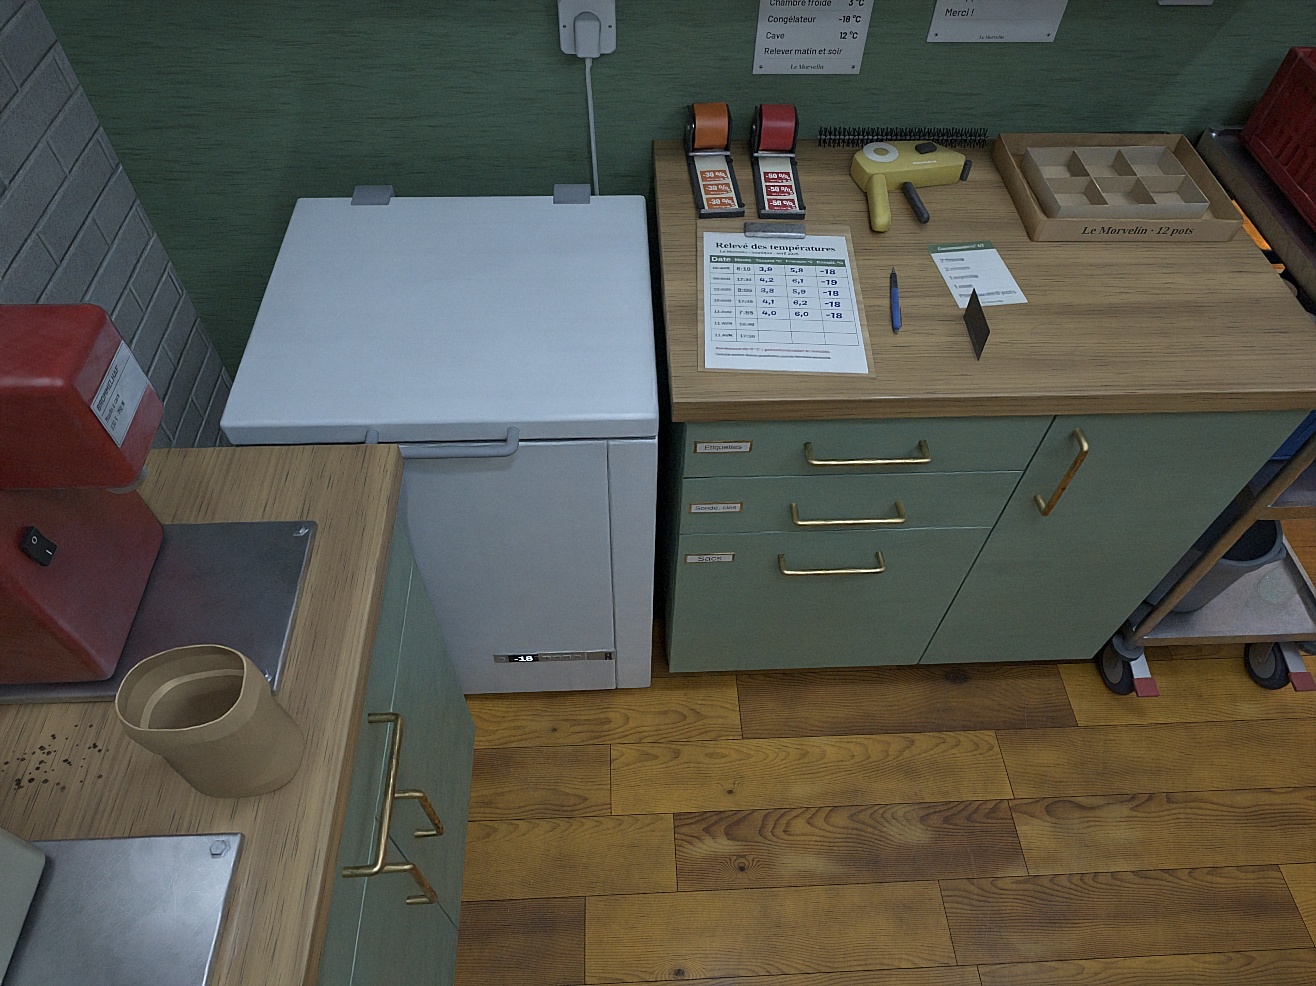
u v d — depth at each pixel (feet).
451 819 4.630
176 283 5.357
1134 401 3.739
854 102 4.707
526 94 4.585
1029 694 6.043
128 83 4.440
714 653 5.528
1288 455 4.661
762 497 4.260
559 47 4.403
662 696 5.968
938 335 3.889
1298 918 5.205
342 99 4.559
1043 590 5.103
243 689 2.232
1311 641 5.732
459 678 5.609
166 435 5.196
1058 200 4.510
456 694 4.849
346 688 2.801
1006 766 5.728
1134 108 4.813
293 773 2.571
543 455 3.917
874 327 3.911
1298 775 5.738
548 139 4.790
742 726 5.851
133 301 4.874
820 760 5.722
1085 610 5.319
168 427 5.222
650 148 4.861
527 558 4.562
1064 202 4.500
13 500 2.294
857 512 4.397
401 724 3.148
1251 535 5.507
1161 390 3.712
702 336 3.833
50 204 4.173
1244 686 6.119
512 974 4.926
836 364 3.741
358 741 3.044
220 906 2.361
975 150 4.815
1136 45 4.537
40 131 4.112
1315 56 4.405
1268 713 6.000
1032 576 4.972
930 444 4.003
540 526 4.343
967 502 4.375
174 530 3.100
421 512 4.206
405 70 4.456
